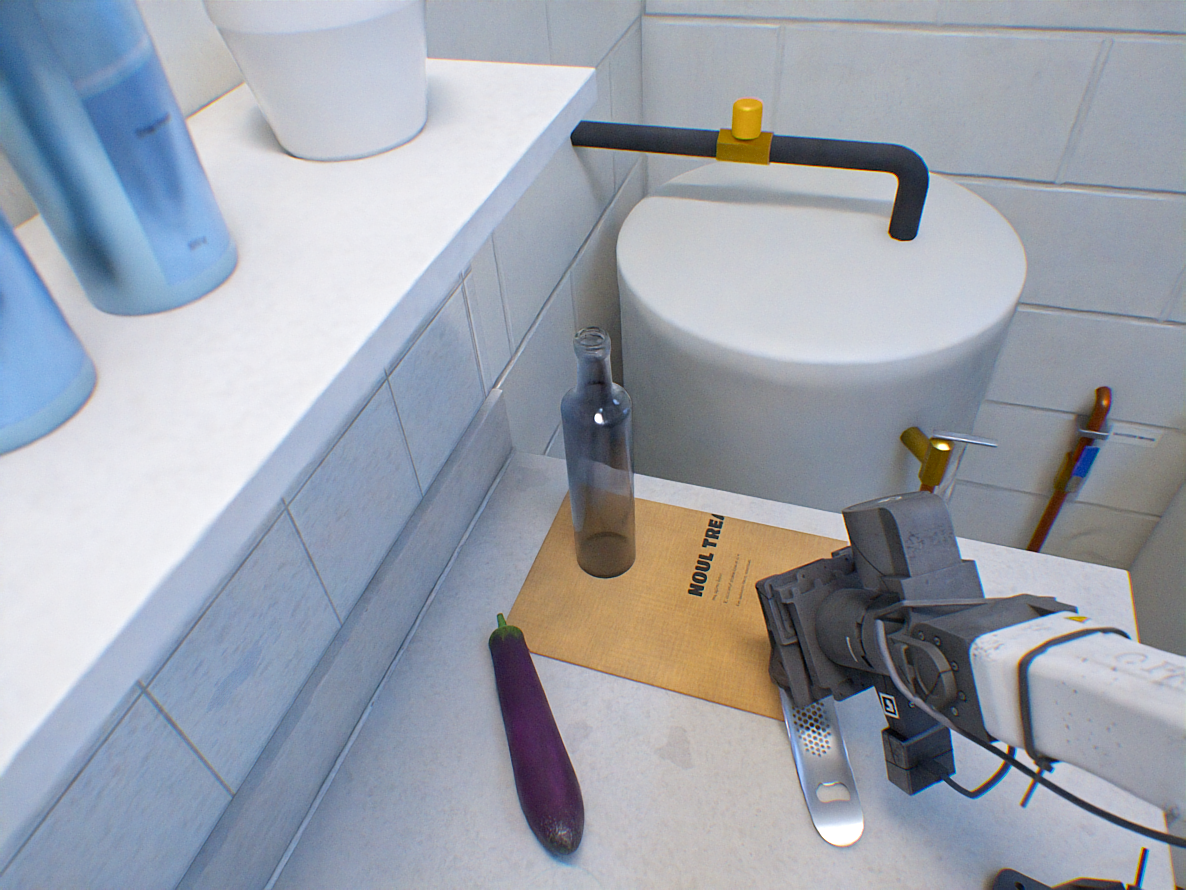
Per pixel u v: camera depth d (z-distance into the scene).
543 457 0.955
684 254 0.976
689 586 0.807
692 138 0.962
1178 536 1.389
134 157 0.276
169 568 0.221
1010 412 1.433
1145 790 0.342
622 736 0.705
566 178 1.020
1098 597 0.772
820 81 1.170
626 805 0.663
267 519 0.575
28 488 0.247
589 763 0.690
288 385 0.274
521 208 0.906
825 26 1.121
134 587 0.217
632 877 0.624
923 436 0.909
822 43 1.136
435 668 0.765
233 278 0.326
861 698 0.715
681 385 0.958
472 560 0.854
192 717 0.538
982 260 0.927
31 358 0.251
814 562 0.641
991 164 1.170
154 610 0.218
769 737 0.696
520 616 0.795
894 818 0.642
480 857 0.642
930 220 0.991
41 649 0.205
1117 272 1.214
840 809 0.642
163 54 0.430
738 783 0.670
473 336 0.838
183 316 0.309
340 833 0.662
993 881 0.604
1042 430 1.437
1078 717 0.373
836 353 0.842
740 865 0.625
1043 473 1.497
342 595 0.687
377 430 0.693
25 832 0.430
